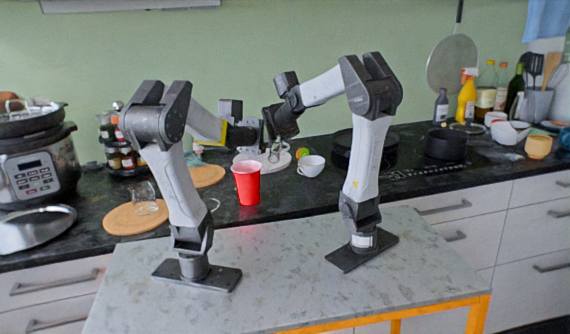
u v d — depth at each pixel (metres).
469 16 1.734
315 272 0.842
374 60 0.747
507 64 1.810
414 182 1.256
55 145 1.177
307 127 1.733
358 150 0.791
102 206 1.203
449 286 0.783
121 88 1.464
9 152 1.092
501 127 1.592
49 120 1.150
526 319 1.678
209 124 0.804
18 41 1.321
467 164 1.370
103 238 1.031
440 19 1.702
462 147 1.396
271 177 1.346
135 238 1.023
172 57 1.470
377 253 0.887
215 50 1.501
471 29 1.762
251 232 1.003
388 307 0.740
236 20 1.480
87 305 1.077
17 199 1.148
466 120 1.709
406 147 1.556
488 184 1.279
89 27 1.359
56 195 1.221
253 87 1.597
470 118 1.716
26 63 1.350
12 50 1.326
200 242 0.797
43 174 1.144
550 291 1.643
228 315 0.737
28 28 1.314
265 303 0.762
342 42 1.624
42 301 1.036
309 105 0.905
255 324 0.713
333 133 1.614
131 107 0.648
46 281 1.017
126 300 0.789
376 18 1.623
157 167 0.684
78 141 1.497
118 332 0.711
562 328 1.801
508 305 1.604
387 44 1.682
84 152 1.519
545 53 1.790
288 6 1.511
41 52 1.349
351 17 1.594
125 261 0.914
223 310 0.750
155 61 1.459
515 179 1.303
